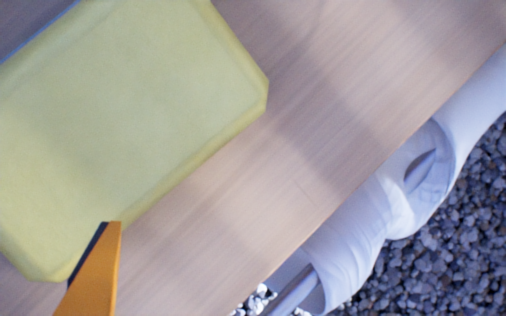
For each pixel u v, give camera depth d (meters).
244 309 1.144
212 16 0.287
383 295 1.198
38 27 0.302
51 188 0.277
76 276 0.157
